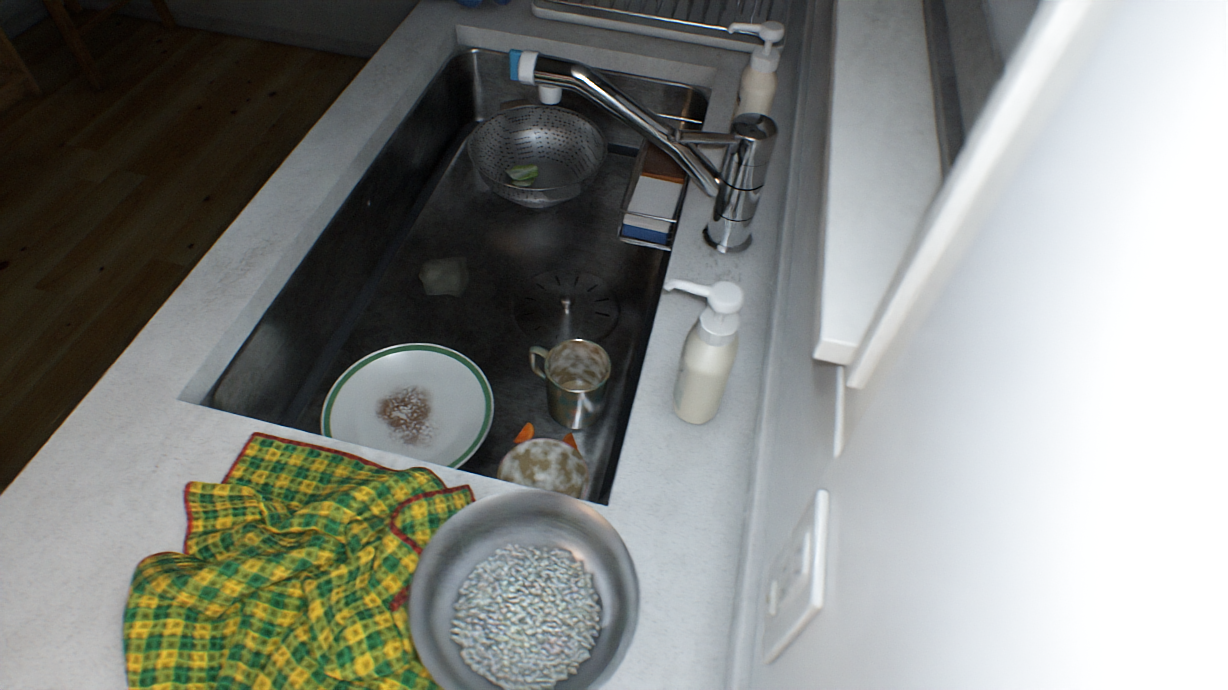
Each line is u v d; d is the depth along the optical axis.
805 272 0.681
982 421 0.239
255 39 2.679
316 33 2.611
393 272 1.069
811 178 0.780
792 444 0.559
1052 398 0.199
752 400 0.731
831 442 0.437
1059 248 0.213
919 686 0.242
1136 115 0.188
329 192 0.898
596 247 1.125
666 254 1.109
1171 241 0.163
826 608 0.369
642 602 0.596
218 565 0.546
